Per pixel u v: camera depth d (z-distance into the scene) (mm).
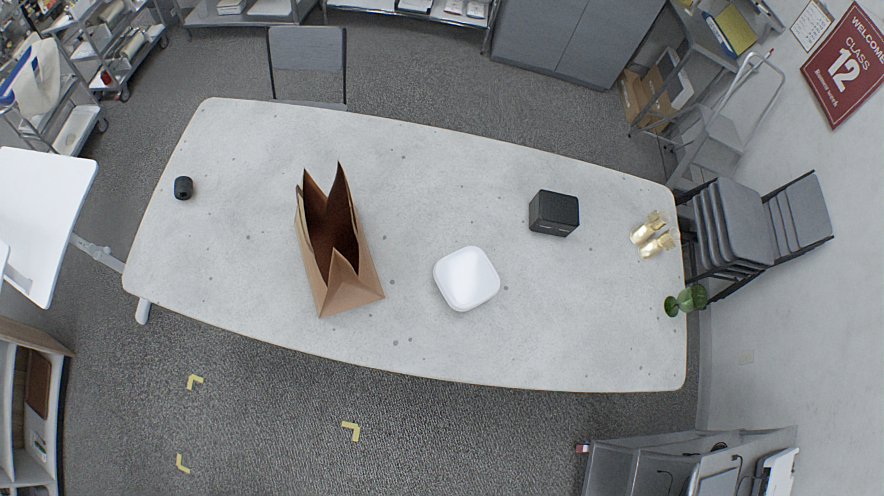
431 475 1334
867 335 525
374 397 1462
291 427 1357
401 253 971
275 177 1024
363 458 1339
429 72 2274
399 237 988
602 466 1232
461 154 1122
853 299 659
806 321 930
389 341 873
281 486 1228
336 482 1275
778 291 1167
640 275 1017
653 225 1024
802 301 986
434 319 907
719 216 1241
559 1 1782
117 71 1882
